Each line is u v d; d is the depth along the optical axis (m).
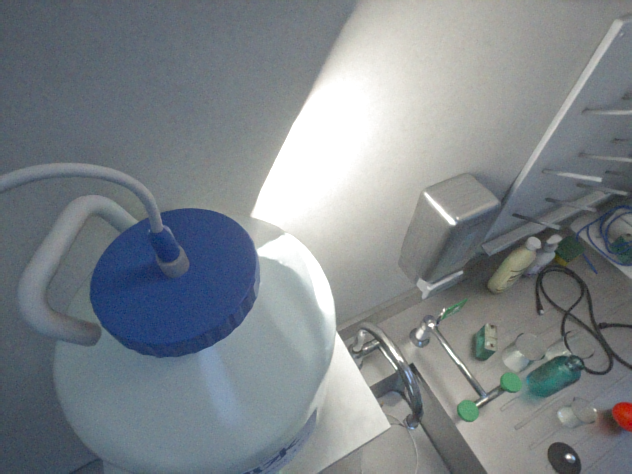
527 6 0.427
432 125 0.504
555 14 0.460
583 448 0.827
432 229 0.609
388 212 0.620
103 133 0.302
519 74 0.514
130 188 0.183
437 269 0.660
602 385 0.913
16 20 0.228
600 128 0.751
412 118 0.473
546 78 0.554
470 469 0.861
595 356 0.959
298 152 0.421
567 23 0.483
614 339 0.989
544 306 1.045
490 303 1.046
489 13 0.407
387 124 0.459
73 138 0.294
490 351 0.902
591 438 0.840
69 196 0.327
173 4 0.260
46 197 0.318
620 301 1.062
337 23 0.330
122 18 0.252
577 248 1.136
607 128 0.769
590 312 1.033
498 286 1.034
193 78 0.304
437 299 1.049
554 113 0.645
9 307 0.385
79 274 0.398
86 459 0.766
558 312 1.034
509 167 0.718
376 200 0.574
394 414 1.053
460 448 0.868
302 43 0.327
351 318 0.908
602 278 1.107
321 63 0.351
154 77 0.289
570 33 0.502
